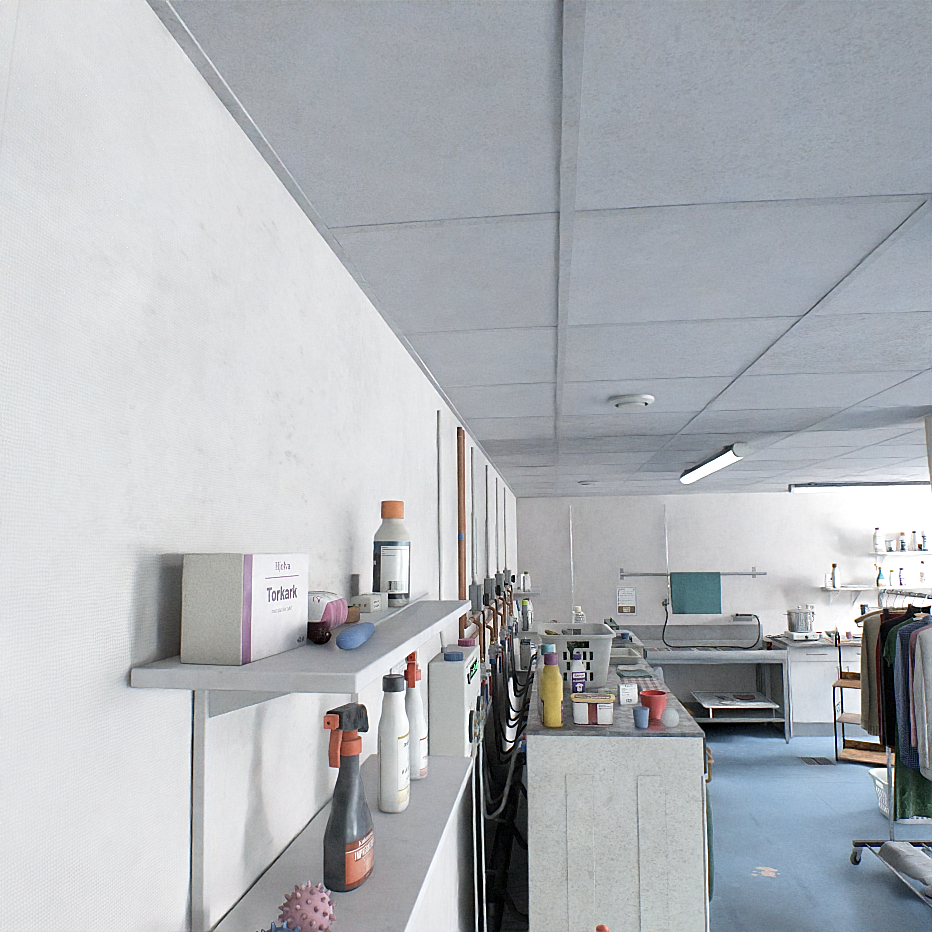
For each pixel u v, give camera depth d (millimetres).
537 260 1335
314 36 733
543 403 2667
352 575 1343
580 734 2566
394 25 720
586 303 1574
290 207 1065
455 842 2593
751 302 1570
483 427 3183
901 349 1948
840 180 1034
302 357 1106
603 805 2526
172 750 696
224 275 840
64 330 554
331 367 1254
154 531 678
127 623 629
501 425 3136
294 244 1079
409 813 1102
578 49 755
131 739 628
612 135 924
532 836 2544
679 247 1278
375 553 1295
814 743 6245
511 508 6723
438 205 1115
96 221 596
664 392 2493
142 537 658
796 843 4130
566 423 3101
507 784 2757
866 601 7024
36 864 500
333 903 740
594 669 3358
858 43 741
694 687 7139
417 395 2069
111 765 597
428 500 2211
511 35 737
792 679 6489
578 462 4528
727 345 1910
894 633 3411
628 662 3994
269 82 807
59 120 547
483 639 3188
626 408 2602
